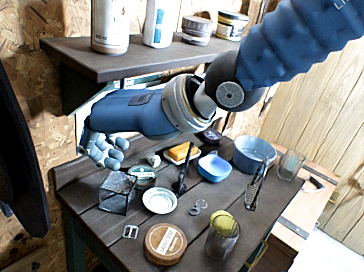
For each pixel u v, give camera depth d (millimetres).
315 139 1791
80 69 461
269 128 1985
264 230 749
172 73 905
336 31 255
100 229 660
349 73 1551
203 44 709
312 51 270
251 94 325
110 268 723
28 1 489
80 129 713
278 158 1760
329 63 1603
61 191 739
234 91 323
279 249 1214
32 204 197
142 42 640
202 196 820
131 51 561
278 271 1256
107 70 448
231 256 660
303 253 1764
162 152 976
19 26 497
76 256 881
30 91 570
